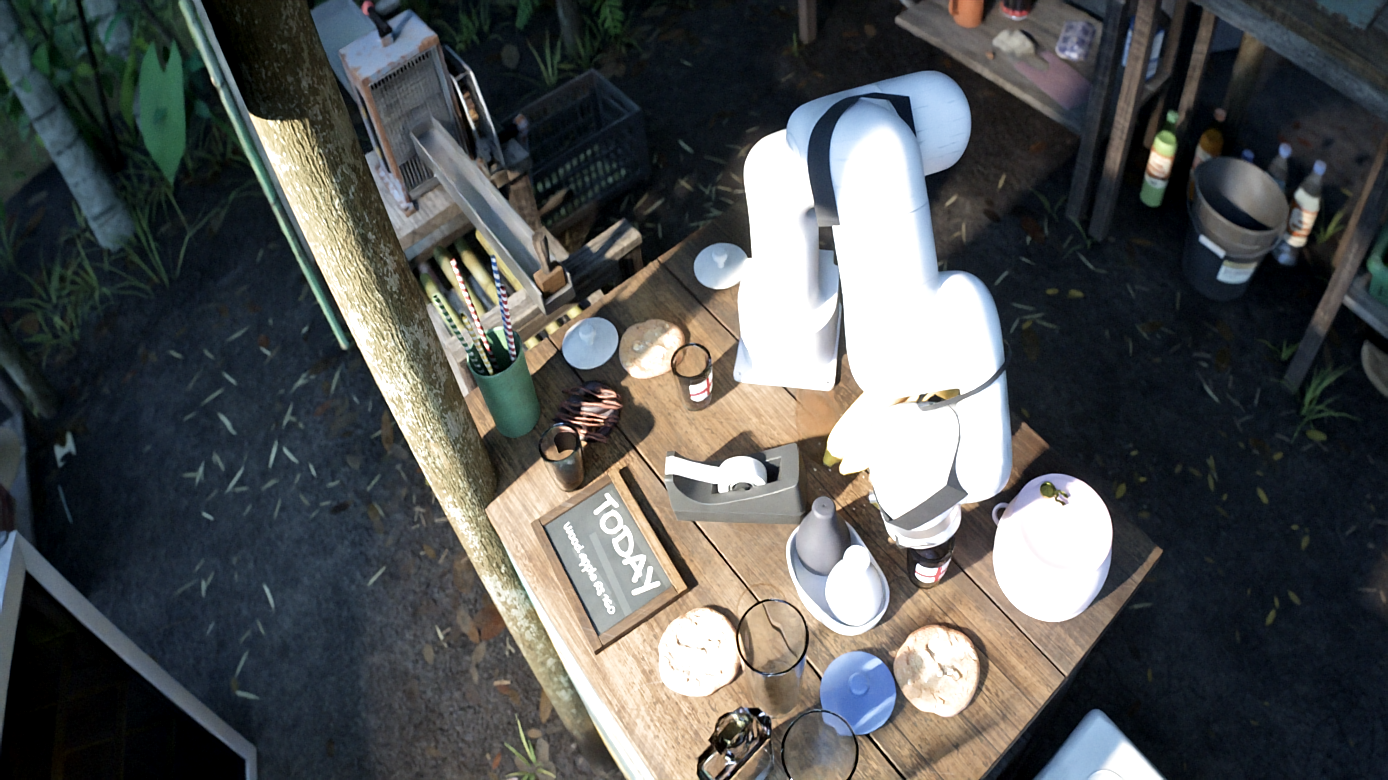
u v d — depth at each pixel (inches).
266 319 103.65
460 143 65.19
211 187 119.63
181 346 103.13
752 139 111.64
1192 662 65.09
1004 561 33.56
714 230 49.13
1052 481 33.95
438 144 61.66
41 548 86.39
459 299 68.71
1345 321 82.98
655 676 34.33
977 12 101.75
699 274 46.68
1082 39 98.25
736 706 33.20
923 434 26.67
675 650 34.51
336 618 77.77
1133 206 96.98
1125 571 34.09
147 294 109.42
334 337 99.68
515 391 40.03
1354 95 59.22
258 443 91.70
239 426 93.58
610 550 37.66
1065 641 32.78
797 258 37.60
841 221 25.09
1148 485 75.47
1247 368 81.36
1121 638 67.50
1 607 41.51
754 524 37.89
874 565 35.30
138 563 83.77
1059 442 79.61
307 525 84.42
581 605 36.13
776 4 131.45
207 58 12.77
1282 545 69.52
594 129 114.46
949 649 33.05
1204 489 74.25
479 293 68.81
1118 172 87.26
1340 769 57.00
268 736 71.16
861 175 24.05
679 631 34.92
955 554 35.78
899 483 26.76
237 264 111.21
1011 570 33.16
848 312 26.33
